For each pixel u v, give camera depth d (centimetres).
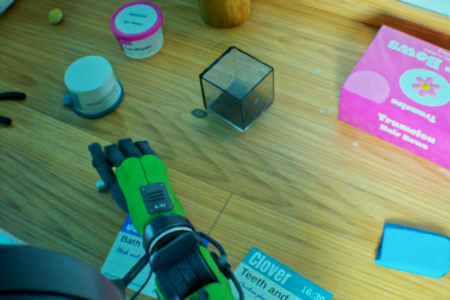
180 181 80.1
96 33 97.9
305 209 77.1
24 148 84.1
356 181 79.4
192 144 83.7
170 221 65.2
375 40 84.6
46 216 77.3
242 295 59.7
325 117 85.9
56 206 78.2
